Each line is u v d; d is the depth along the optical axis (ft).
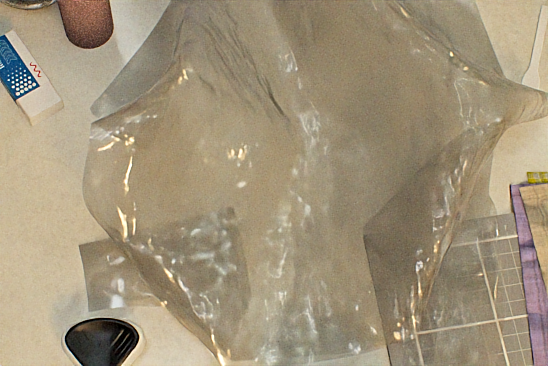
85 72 2.344
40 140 2.280
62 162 2.263
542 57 2.401
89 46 2.352
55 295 2.156
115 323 2.074
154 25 2.394
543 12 2.437
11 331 2.125
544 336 2.145
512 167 2.299
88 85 2.333
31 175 2.250
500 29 2.424
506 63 2.392
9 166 2.255
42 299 2.152
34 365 2.102
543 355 2.131
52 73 2.340
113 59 2.358
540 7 2.450
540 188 2.263
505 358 2.132
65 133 2.288
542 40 2.410
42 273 2.172
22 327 2.129
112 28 2.366
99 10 2.245
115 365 2.052
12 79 2.283
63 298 2.154
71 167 2.260
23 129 2.288
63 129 2.292
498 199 2.270
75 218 2.218
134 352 2.061
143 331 2.135
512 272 2.200
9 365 2.100
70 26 2.289
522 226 2.232
